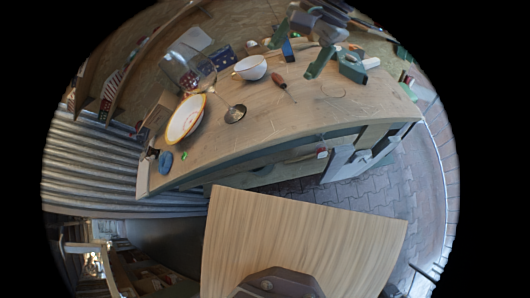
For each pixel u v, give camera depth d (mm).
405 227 117
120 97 334
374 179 724
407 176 522
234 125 285
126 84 279
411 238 407
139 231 2637
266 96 257
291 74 233
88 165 321
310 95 209
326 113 193
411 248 375
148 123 461
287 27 71
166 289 987
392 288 334
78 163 233
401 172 567
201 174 424
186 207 1156
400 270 388
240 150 269
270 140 242
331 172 462
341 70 158
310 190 981
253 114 265
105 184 454
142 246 2511
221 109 317
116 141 537
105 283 487
